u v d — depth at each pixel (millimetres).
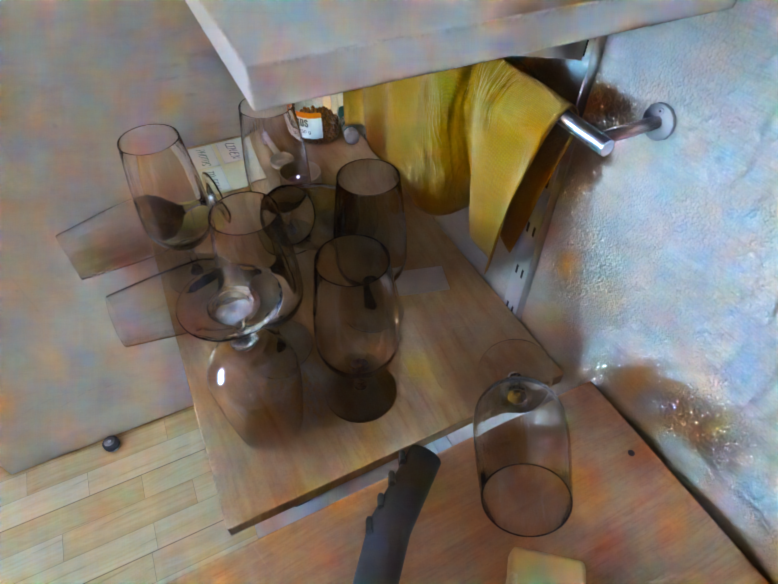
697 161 365
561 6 245
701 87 345
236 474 498
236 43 212
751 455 404
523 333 619
